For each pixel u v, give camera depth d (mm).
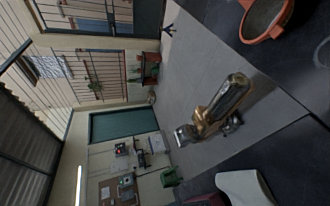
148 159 3432
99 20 3723
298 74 202
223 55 1365
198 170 2177
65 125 3578
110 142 3522
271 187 265
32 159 2265
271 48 232
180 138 1390
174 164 3269
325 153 186
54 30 2318
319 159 193
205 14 378
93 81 5234
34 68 4909
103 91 5797
